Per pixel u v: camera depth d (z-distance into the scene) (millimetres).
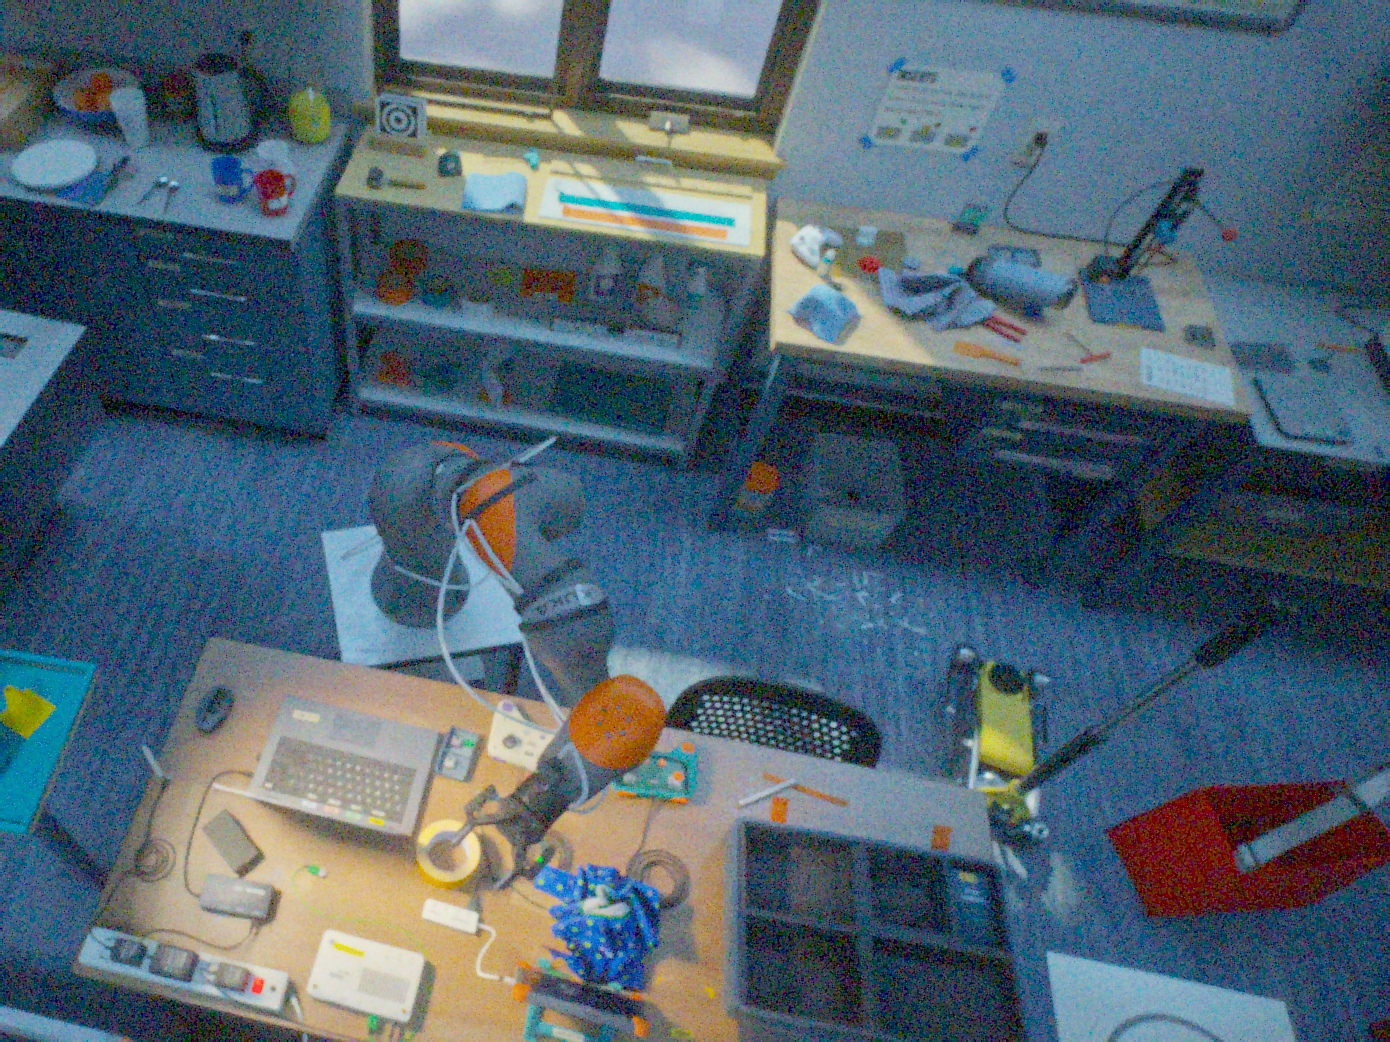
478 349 3439
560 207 2616
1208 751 2684
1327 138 2341
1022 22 2279
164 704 2713
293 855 1727
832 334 2396
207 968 1578
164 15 2721
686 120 2716
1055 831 2541
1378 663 2861
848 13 2343
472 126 2761
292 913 1667
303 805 1765
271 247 2536
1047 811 2573
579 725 1363
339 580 2234
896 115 2511
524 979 1525
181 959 1554
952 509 3184
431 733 1854
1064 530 2866
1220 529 2795
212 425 3348
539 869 1325
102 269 2798
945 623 2920
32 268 2856
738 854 1658
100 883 2374
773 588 2985
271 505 3143
